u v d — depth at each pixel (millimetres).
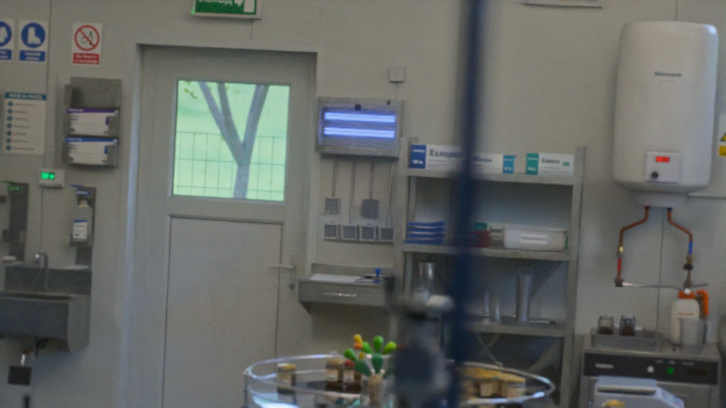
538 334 8288
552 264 8729
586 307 8715
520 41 8707
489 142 8746
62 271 9053
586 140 8683
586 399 8123
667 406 6161
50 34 9019
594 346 8140
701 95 8207
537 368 8758
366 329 8863
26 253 9080
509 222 8748
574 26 8669
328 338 8891
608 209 8682
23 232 9025
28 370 8712
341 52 8826
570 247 8250
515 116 8724
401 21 8780
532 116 8713
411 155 8413
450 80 8759
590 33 8660
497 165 8364
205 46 8913
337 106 8715
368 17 8801
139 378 9193
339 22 8821
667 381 8064
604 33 8651
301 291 8538
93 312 9046
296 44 8851
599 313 8708
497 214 8755
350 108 8827
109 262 9024
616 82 8653
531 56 8702
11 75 9054
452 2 8743
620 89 8327
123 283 9016
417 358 2170
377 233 8837
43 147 9043
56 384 9086
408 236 8404
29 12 9029
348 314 8872
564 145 8698
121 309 9023
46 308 8696
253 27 8879
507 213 8748
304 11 8842
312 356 6659
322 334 8894
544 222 8726
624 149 8280
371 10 8798
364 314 8862
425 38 8768
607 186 8678
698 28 8185
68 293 9053
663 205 8295
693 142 8200
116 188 9004
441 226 8387
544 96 8702
